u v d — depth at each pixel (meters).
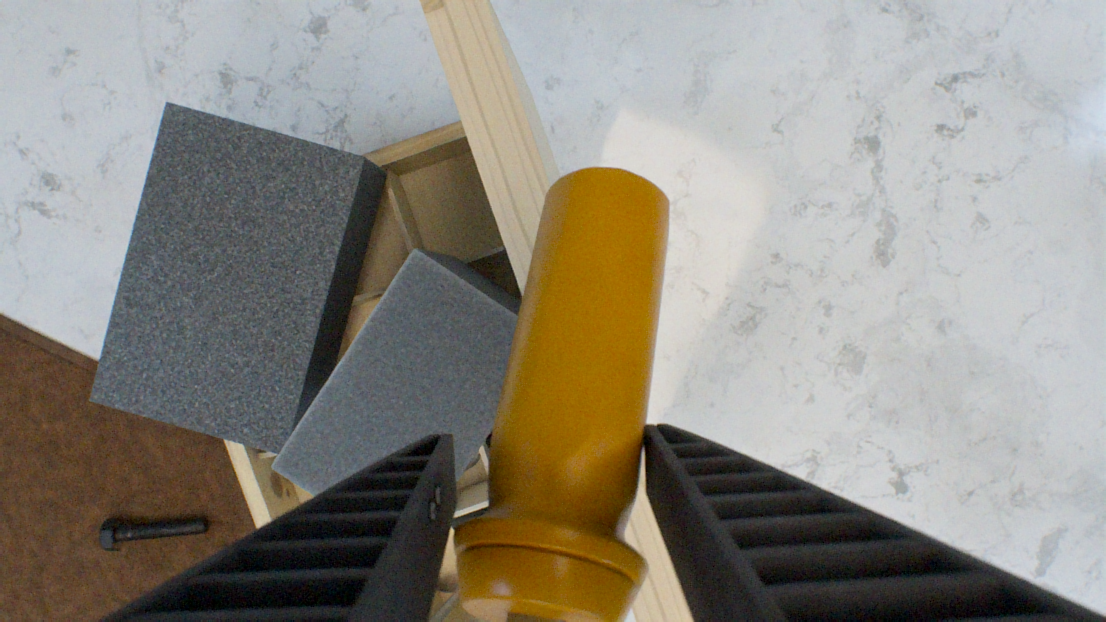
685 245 0.536
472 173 0.532
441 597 0.543
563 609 0.130
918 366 0.536
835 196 0.531
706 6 0.527
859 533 0.101
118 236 0.546
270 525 0.108
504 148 0.258
